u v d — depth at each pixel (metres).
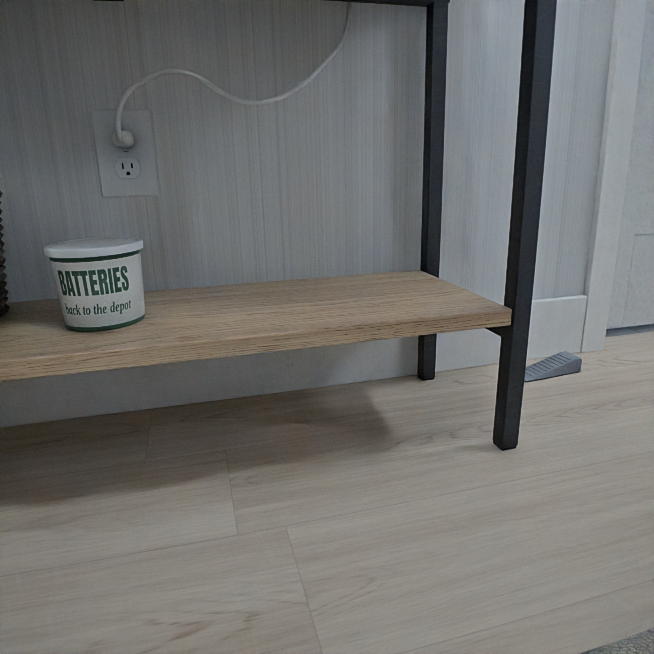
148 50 0.700
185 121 0.738
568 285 0.997
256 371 0.862
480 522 0.549
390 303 0.665
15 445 0.726
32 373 0.502
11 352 0.514
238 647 0.408
